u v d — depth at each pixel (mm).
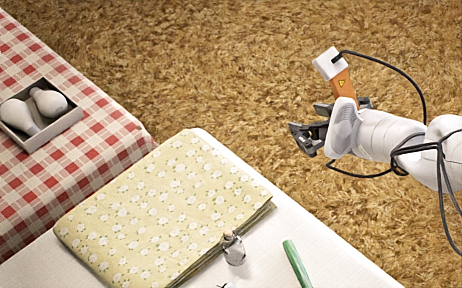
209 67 2927
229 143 2742
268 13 3068
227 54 2956
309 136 1372
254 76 2898
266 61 2939
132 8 3102
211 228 1635
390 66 1183
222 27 3041
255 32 3020
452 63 2886
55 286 1609
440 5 3047
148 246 1615
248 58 2943
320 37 2986
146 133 1837
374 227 2530
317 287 1583
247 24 3038
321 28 3017
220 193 1676
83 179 1775
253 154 2703
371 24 3004
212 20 3064
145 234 1631
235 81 2882
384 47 2938
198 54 2961
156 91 2875
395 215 2556
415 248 2493
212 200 1670
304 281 1569
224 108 2828
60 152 1790
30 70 1926
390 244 2496
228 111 2820
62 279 1616
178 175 1706
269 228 1661
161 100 2852
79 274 1621
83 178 1773
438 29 2982
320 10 3063
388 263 2458
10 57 1952
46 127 1781
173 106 2834
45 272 1627
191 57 2957
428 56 2908
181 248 1611
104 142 1800
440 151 1081
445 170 1068
